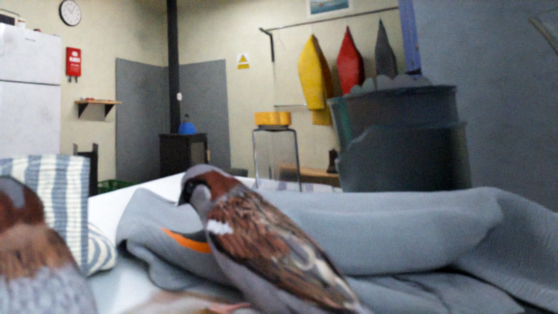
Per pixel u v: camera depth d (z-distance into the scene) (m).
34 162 0.158
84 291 0.109
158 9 4.517
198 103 4.094
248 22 3.808
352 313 0.134
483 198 0.216
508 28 0.647
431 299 0.173
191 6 4.333
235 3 3.935
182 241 0.206
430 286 0.186
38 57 2.220
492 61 0.657
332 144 3.152
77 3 3.426
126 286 0.203
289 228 0.159
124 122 3.780
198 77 4.129
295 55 3.443
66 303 0.101
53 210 0.158
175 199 0.417
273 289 0.146
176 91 3.741
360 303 0.136
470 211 0.212
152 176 4.098
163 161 3.540
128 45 4.024
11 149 2.004
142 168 3.958
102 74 3.617
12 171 0.152
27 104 2.120
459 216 0.208
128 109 3.858
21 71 2.109
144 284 0.205
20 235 0.118
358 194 0.283
